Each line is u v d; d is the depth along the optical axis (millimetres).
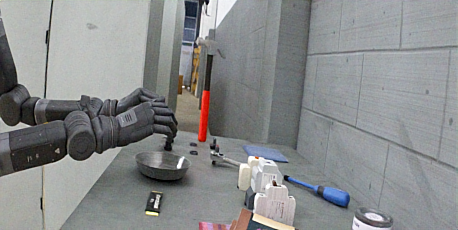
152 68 2173
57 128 653
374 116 906
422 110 686
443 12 623
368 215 546
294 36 1528
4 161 585
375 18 931
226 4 5834
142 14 1742
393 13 832
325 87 1290
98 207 609
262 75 1792
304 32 1531
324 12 1350
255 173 736
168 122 779
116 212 606
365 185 918
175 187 794
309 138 1418
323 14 1360
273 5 1663
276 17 1583
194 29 23051
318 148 1308
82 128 660
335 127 1168
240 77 3512
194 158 1075
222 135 4674
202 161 1056
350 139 1044
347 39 1120
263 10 2616
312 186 898
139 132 734
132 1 1730
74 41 1718
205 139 1333
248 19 3313
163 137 1236
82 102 761
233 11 4671
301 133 1525
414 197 683
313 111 1399
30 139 613
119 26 1736
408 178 716
